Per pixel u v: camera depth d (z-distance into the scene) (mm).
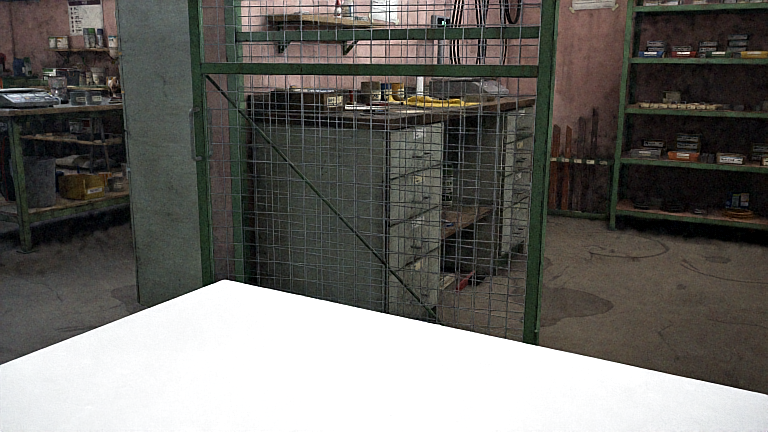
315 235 2374
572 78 4665
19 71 7064
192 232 2529
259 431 384
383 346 500
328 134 2153
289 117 2320
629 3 4056
